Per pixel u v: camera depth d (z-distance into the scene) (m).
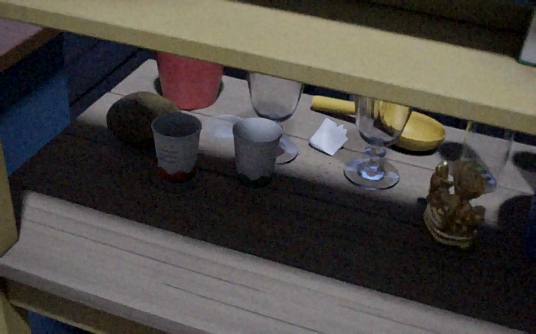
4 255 0.752
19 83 1.101
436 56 0.527
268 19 0.564
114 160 0.913
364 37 0.547
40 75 1.149
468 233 0.801
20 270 0.739
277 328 0.694
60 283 0.727
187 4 0.579
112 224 0.808
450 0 0.582
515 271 0.785
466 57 0.530
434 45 0.544
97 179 0.877
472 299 0.744
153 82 1.091
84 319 0.792
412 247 0.808
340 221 0.840
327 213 0.851
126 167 0.902
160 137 0.833
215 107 1.040
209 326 0.691
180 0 0.585
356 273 0.767
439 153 0.976
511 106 0.471
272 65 0.514
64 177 0.875
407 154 0.969
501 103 0.473
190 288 0.732
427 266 0.783
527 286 0.765
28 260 0.749
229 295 0.727
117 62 2.848
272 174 0.878
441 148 0.987
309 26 0.557
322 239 0.810
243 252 0.790
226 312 0.707
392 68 0.505
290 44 0.527
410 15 0.591
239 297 0.726
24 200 0.833
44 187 0.856
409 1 0.594
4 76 1.060
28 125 1.152
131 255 0.767
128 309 0.710
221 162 0.925
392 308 0.726
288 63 0.509
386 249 0.803
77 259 0.756
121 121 0.900
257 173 0.858
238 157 0.855
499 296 0.750
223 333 0.684
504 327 0.713
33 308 0.815
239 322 0.698
